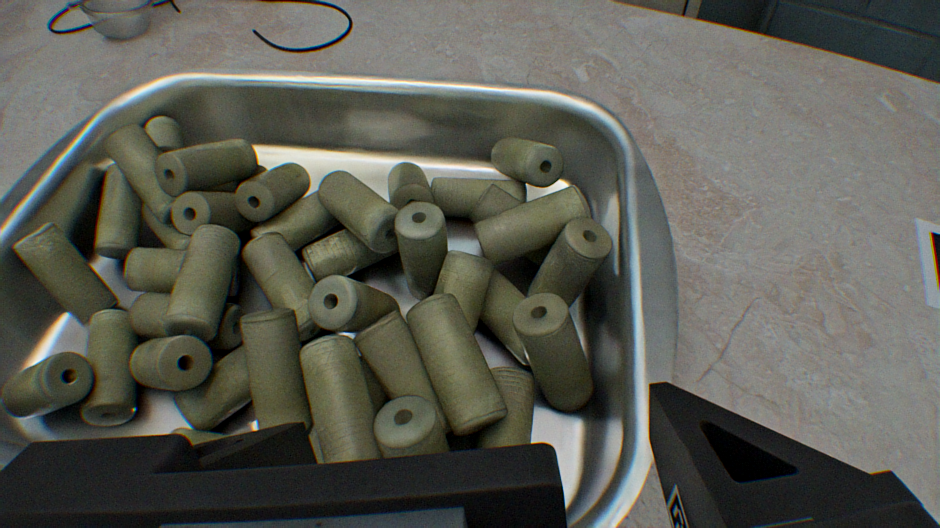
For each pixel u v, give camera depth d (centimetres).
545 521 6.1
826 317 28.7
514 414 23.0
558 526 6.1
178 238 29.8
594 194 33.4
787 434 24.7
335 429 20.3
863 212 33.7
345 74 33.4
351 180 28.9
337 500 6.0
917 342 27.5
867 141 38.3
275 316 22.9
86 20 53.5
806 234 32.5
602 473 21.8
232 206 29.5
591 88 42.3
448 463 6.4
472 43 46.9
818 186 35.2
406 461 6.5
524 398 23.7
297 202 31.3
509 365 27.2
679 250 31.9
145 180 28.2
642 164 27.7
